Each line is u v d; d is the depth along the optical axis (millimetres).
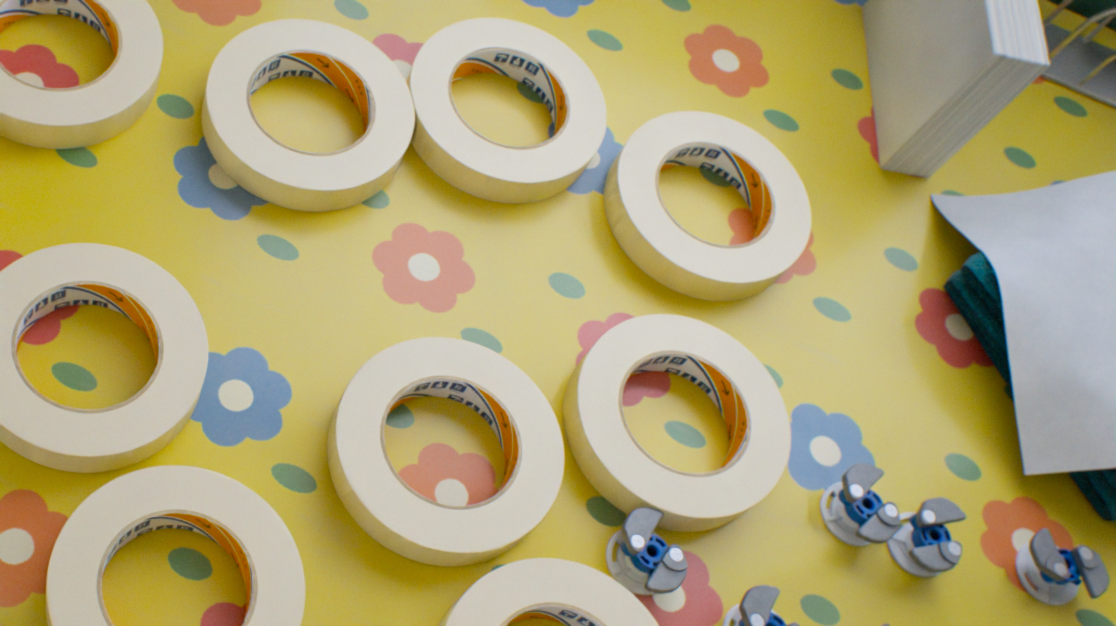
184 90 843
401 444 763
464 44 871
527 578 715
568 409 783
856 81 956
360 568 726
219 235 801
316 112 855
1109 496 821
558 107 878
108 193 800
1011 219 886
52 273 742
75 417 707
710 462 795
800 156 915
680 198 879
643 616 718
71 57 838
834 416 826
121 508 690
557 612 720
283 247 806
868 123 940
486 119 878
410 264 817
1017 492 827
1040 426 819
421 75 852
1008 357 847
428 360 762
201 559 711
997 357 862
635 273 846
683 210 875
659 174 885
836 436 820
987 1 833
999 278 836
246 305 784
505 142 872
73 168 803
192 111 837
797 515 791
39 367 742
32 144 802
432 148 838
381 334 792
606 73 915
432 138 833
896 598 779
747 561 771
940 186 926
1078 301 833
